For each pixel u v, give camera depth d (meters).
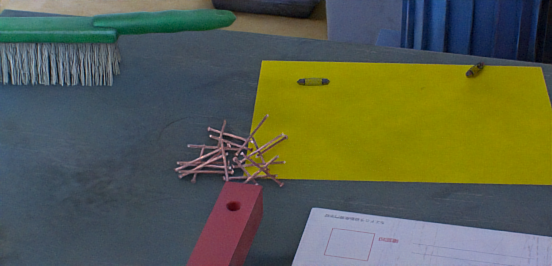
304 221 0.930
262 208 0.875
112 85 1.121
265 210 0.943
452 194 0.958
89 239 0.913
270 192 0.965
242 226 0.822
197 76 1.133
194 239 0.911
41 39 1.102
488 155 1.005
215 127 1.052
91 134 1.046
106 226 0.927
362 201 0.952
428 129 1.043
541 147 1.015
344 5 2.082
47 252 0.899
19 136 1.044
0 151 1.024
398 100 1.087
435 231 0.909
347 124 1.052
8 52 1.135
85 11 2.991
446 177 0.978
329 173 0.986
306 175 0.984
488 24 1.333
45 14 1.257
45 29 1.100
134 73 1.140
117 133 1.046
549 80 1.116
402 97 1.092
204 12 1.091
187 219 0.934
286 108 1.078
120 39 1.202
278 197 0.958
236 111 1.076
